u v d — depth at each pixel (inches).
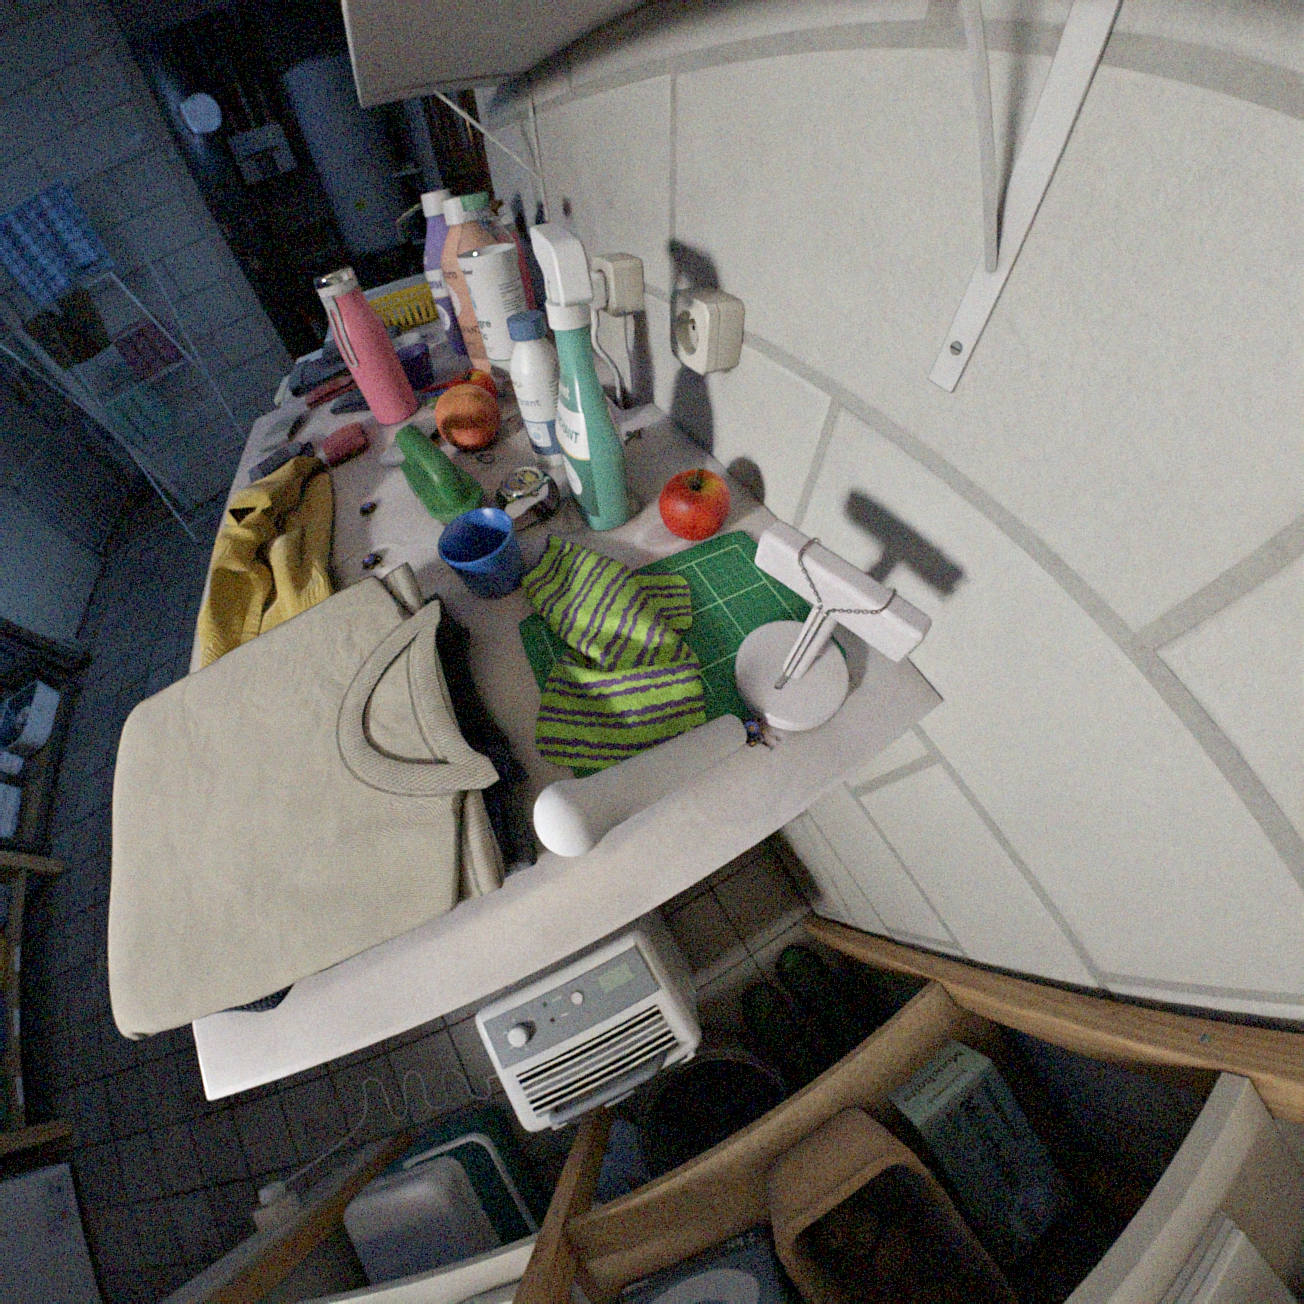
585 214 17.13
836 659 12.19
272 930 6.22
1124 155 3.01
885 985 27.69
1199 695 5.32
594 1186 13.91
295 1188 19.61
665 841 10.12
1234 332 3.09
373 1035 7.19
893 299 7.81
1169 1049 5.52
